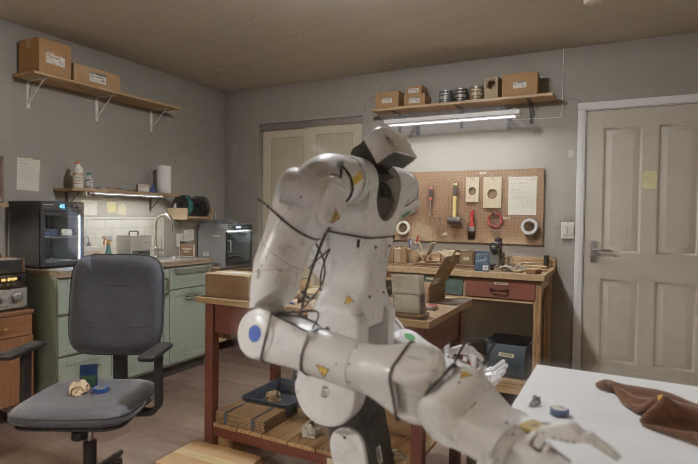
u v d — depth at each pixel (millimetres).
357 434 1112
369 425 1128
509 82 3705
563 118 3726
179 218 4454
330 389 1099
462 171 4045
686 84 3380
